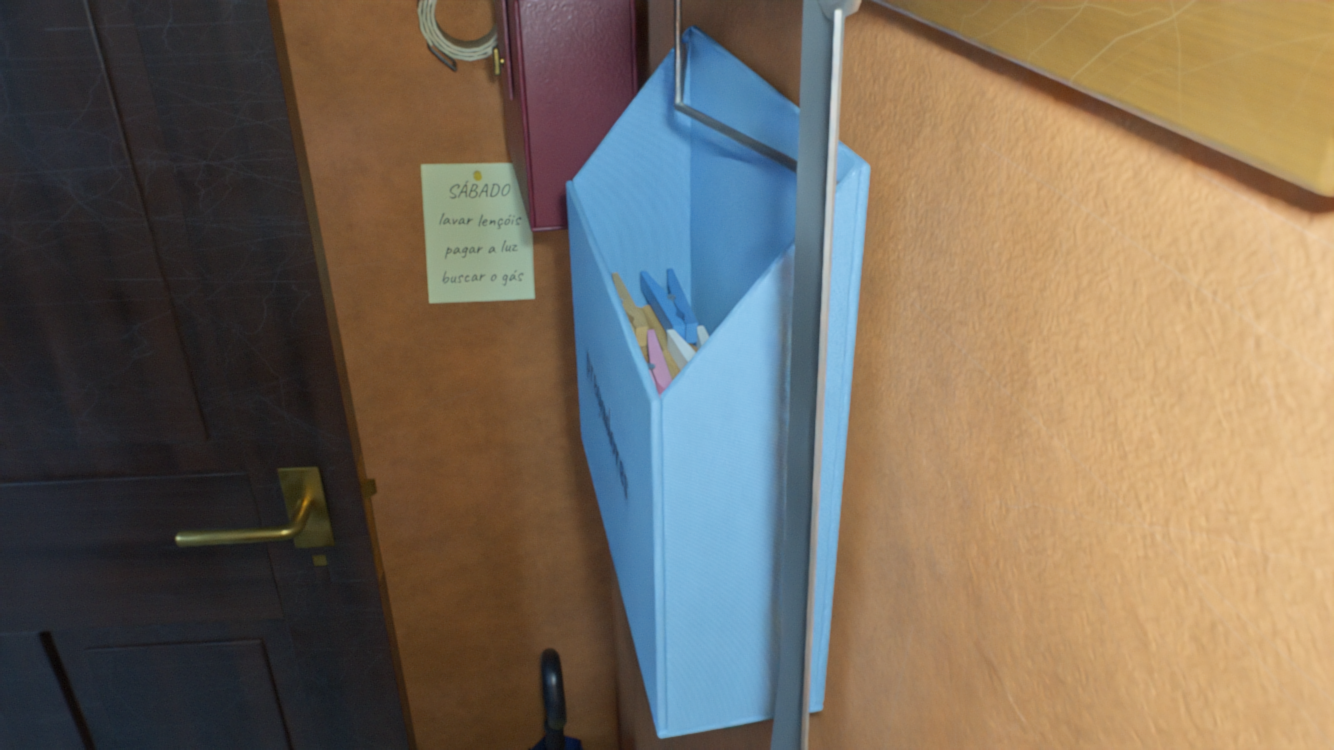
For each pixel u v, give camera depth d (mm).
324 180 1106
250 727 1254
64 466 1065
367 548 1129
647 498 398
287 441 1056
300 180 926
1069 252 250
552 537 1394
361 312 1186
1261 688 202
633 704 1336
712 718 446
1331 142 150
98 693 1218
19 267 953
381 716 1252
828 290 236
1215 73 171
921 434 348
